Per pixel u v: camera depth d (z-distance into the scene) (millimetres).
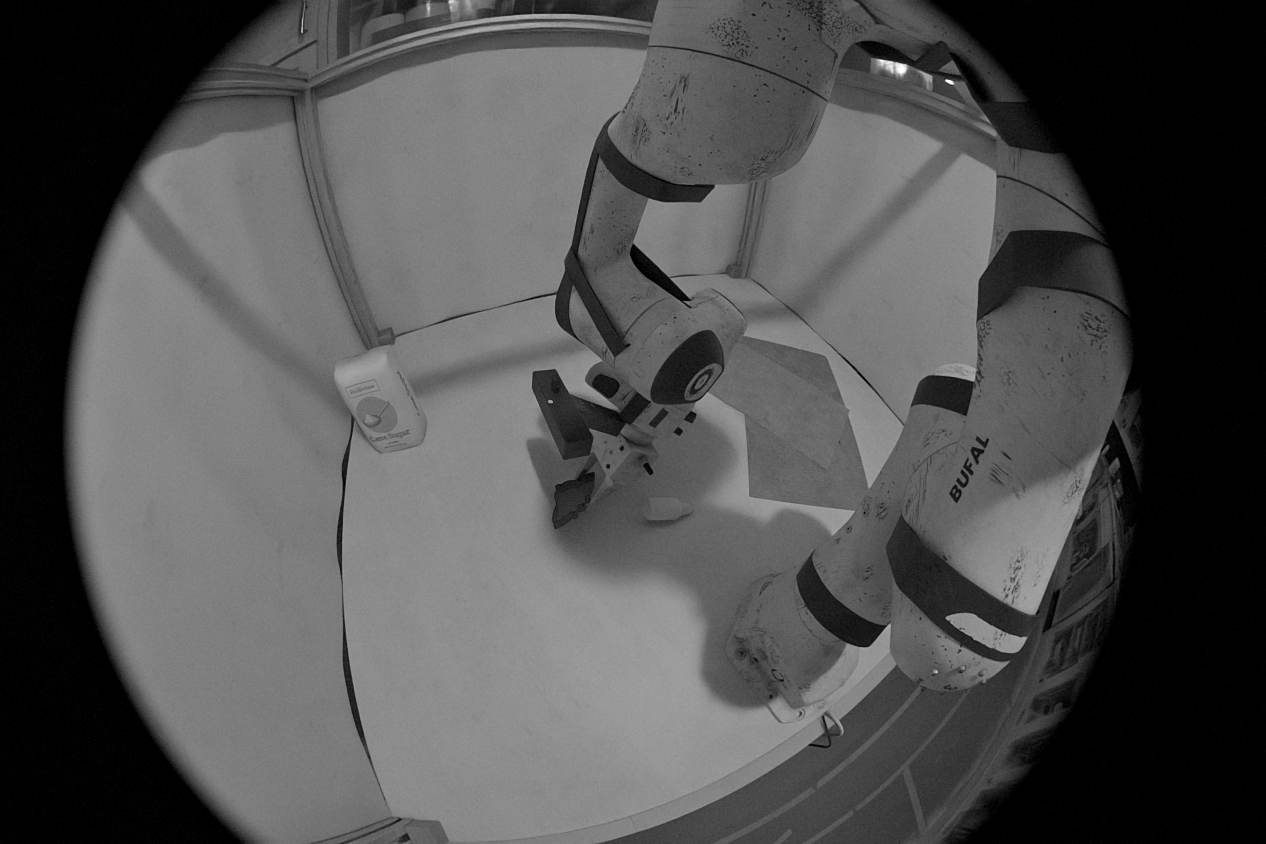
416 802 214
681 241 915
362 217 551
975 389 95
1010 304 61
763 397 666
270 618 224
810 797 630
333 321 579
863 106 360
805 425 620
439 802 223
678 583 442
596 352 341
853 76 303
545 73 453
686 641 390
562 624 406
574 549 474
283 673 202
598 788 263
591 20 336
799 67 74
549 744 302
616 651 384
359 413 482
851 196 552
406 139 464
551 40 384
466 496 522
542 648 384
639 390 322
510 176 631
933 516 117
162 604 72
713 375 327
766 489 532
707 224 887
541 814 233
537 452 579
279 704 166
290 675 212
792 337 820
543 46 393
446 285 784
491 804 235
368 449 576
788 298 919
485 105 472
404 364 734
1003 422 75
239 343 262
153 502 94
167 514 111
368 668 334
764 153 125
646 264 336
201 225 137
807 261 793
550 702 339
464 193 619
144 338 84
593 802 249
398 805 202
